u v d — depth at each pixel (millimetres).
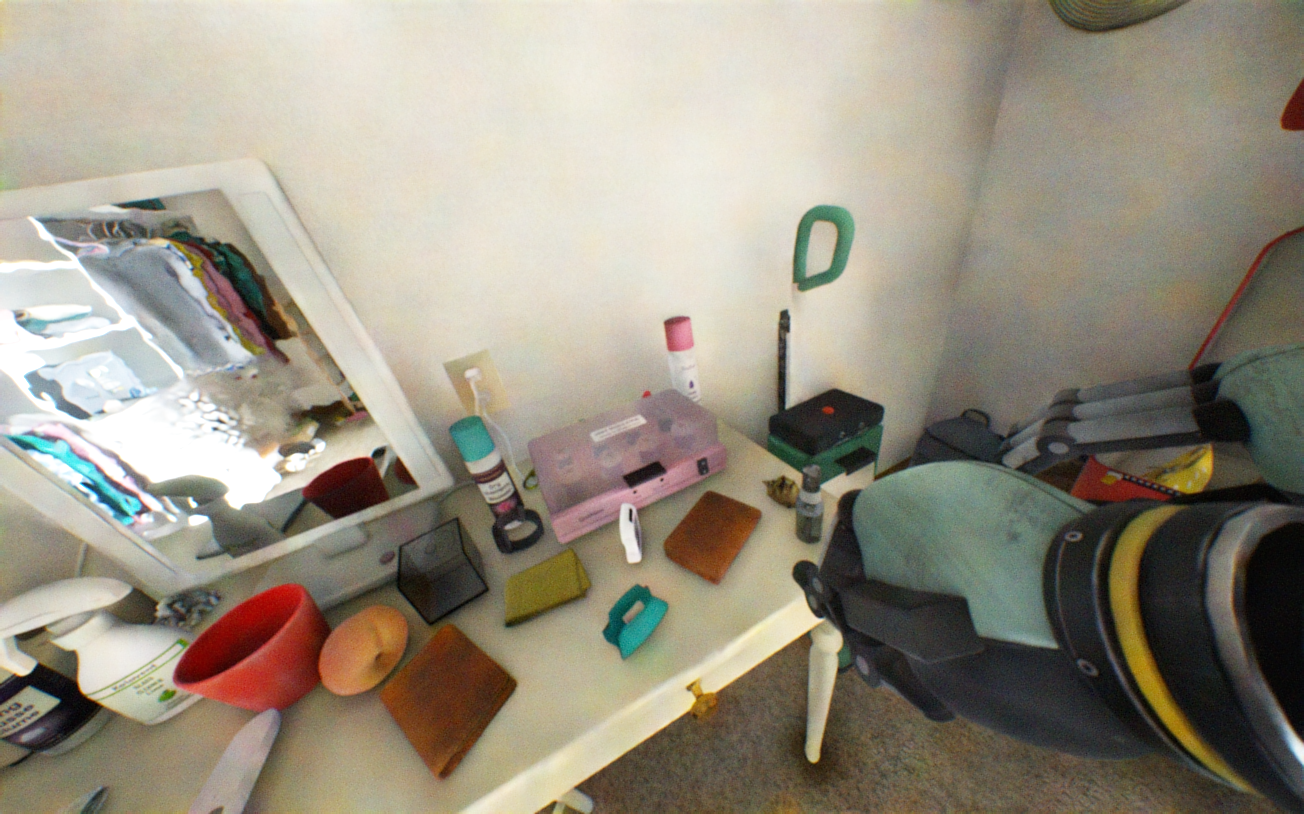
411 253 537
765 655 435
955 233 1007
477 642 399
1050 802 664
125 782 347
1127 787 662
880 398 1174
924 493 125
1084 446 189
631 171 613
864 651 149
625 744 381
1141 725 75
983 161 942
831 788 735
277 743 350
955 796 693
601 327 700
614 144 588
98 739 390
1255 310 631
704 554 416
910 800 700
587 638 378
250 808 308
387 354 574
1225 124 647
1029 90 838
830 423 774
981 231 1006
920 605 101
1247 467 671
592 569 454
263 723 347
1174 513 79
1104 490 642
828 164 761
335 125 455
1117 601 77
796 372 849
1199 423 159
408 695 345
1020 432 234
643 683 331
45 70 362
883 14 683
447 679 350
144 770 353
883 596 111
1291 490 148
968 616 101
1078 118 790
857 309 968
